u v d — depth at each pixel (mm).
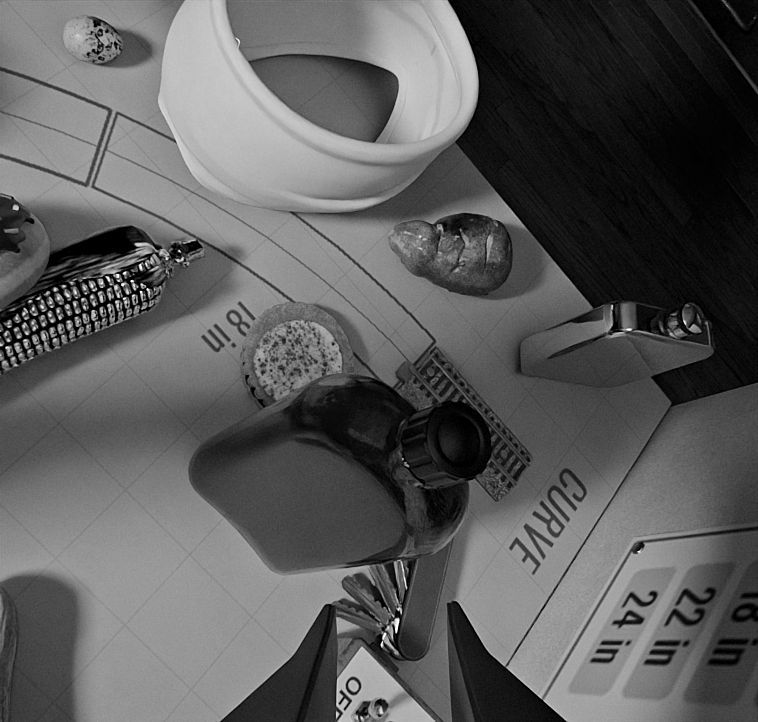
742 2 1501
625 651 519
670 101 2180
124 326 523
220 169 512
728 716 425
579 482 658
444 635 576
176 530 510
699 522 571
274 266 579
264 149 486
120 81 558
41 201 517
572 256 1903
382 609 549
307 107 620
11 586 463
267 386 542
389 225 630
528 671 576
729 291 2119
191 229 558
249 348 544
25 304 458
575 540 644
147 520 504
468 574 595
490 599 598
